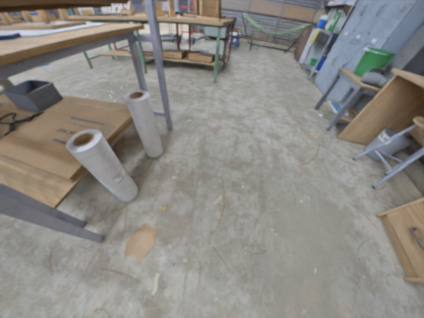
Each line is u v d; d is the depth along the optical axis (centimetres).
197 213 86.8
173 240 75.8
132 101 73.4
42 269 59.6
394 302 60.0
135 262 67.1
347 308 58.8
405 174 121.3
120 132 95.6
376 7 138.7
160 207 87.2
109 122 97.1
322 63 256.7
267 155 122.8
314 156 126.9
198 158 114.9
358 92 119.7
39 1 28.3
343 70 142.6
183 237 77.2
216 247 75.2
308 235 81.5
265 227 83.7
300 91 227.2
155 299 58.4
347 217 90.0
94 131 56.2
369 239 80.7
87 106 116.3
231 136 135.1
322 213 91.2
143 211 84.5
